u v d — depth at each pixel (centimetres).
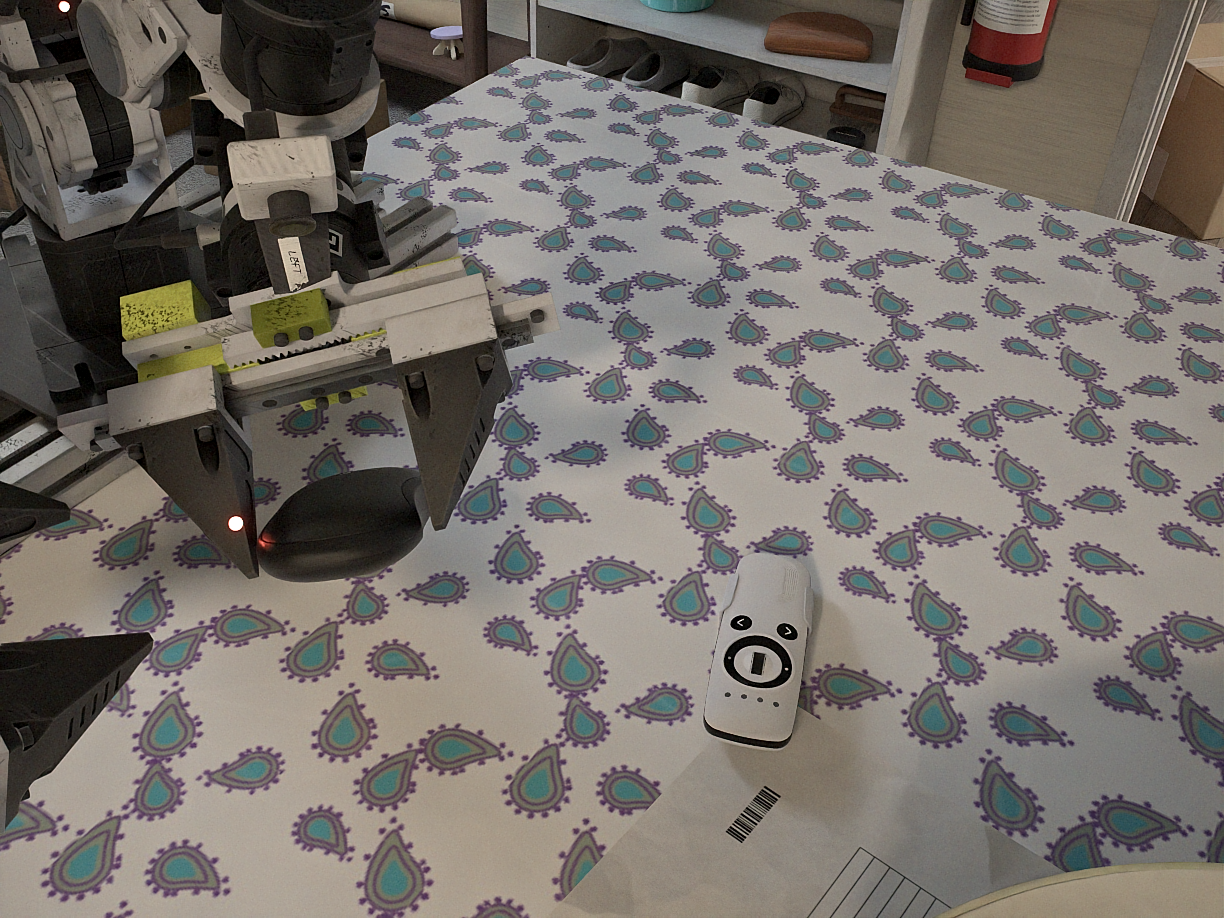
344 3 45.2
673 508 74.9
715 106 263.0
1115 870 39.4
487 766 59.7
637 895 54.5
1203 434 82.3
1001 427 82.3
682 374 86.1
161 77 54.0
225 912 53.4
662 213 104.6
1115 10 233.1
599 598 68.8
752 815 57.9
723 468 78.1
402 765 59.6
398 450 78.5
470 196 106.0
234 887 54.3
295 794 58.2
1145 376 87.5
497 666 64.7
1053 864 56.4
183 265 79.7
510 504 74.8
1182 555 73.0
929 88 250.0
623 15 256.9
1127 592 70.4
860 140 250.1
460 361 46.4
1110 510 76.0
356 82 48.9
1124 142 243.8
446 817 57.4
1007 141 258.0
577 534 72.8
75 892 54.0
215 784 58.5
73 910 53.3
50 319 79.1
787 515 74.7
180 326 47.9
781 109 259.1
